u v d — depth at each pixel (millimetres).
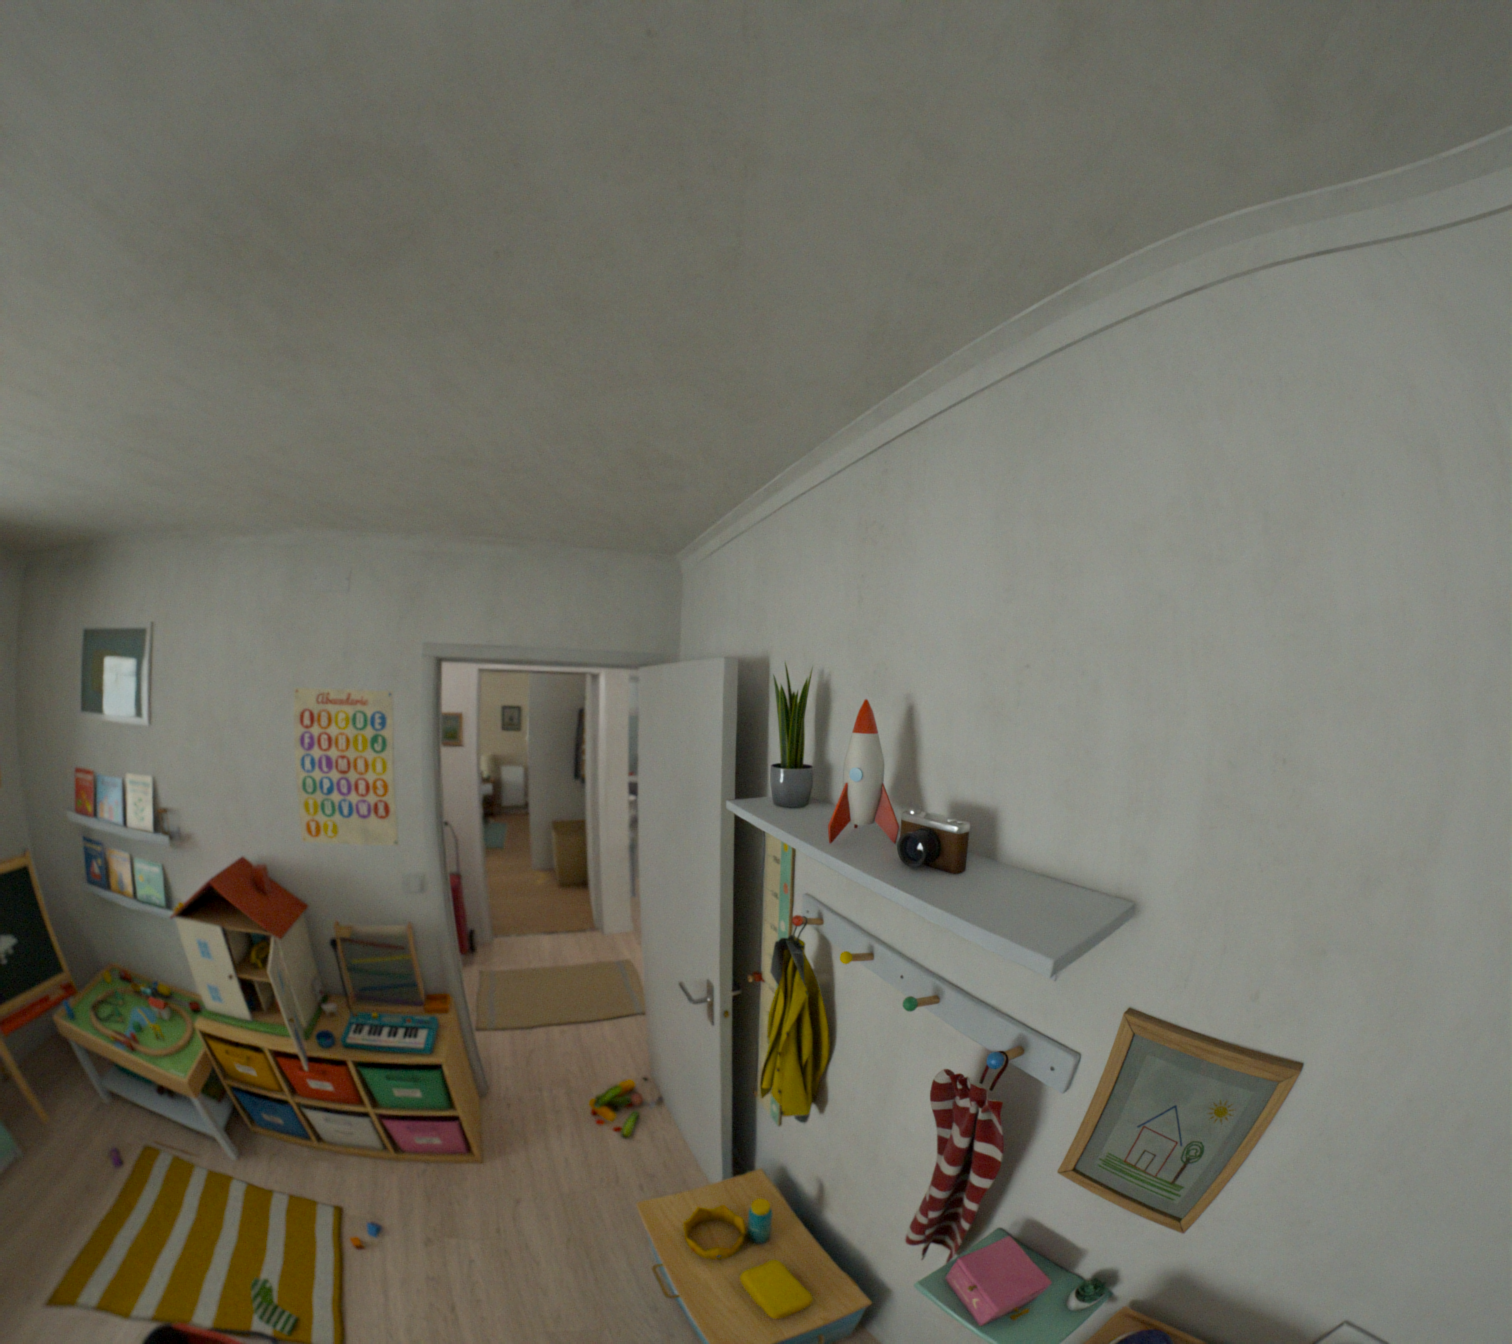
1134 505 478
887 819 760
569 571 1862
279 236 246
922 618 821
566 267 487
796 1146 1069
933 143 294
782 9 142
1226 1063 282
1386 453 181
